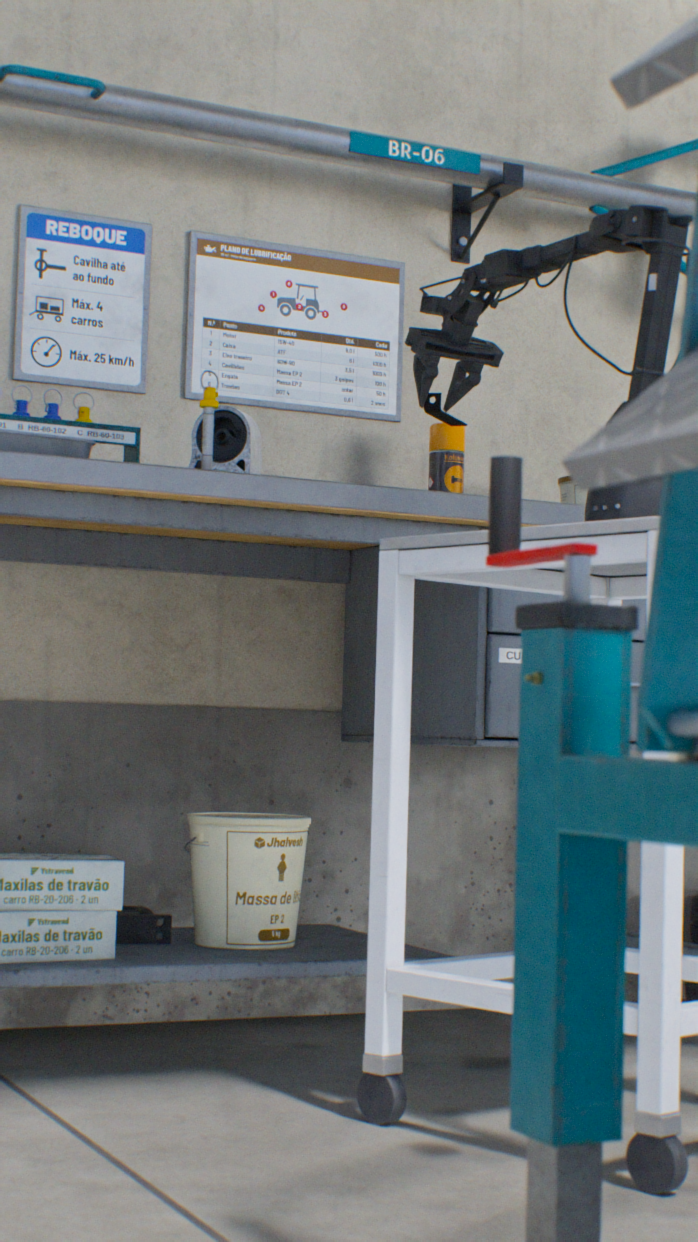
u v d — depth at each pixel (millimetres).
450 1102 2502
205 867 2797
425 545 2339
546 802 1405
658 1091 2021
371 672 3104
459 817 3381
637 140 3630
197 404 3202
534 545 2208
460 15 3468
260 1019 3170
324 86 3337
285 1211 1911
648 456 1088
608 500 2350
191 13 3231
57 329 3090
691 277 1223
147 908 3003
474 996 2230
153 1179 2030
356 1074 2687
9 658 3037
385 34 3396
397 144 3210
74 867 2609
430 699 2902
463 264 3446
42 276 3083
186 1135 2253
